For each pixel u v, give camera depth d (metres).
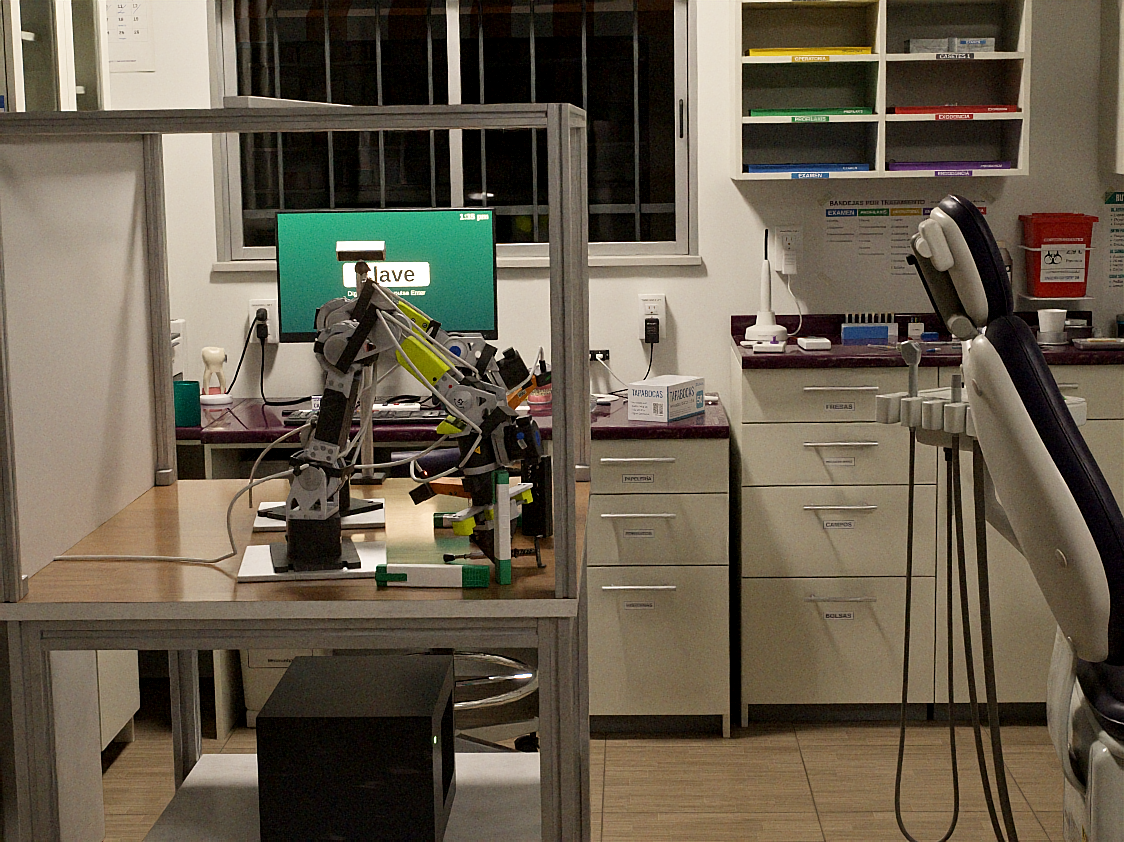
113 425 3.408
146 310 3.648
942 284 2.962
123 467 3.472
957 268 2.865
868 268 5.026
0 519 2.762
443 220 4.784
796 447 4.601
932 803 4.166
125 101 5.029
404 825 3.199
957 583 4.635
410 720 3.172
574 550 2.735
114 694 4.449
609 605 4.585
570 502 2.725
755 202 5.012
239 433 4.535
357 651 5.215
